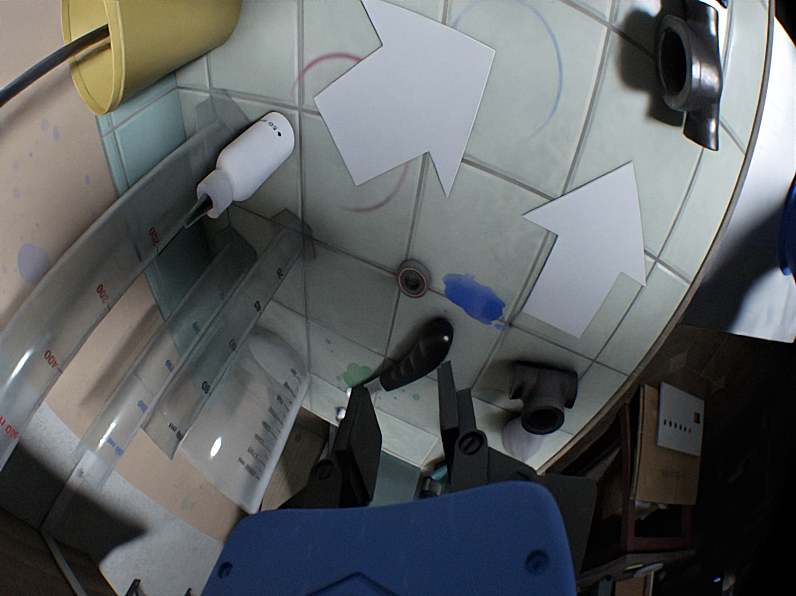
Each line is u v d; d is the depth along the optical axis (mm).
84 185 234
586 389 243
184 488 499
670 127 112
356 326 357
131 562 356
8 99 99
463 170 213
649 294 167
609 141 146
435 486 590
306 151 269
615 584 718
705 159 98
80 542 250
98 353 285
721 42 54
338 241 304
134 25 139
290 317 411
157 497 421
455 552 52
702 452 830
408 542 59
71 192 221
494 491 60
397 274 280
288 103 253
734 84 56
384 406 420
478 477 80
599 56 127
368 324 345
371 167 246
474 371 306
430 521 61
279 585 59
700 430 699
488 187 209
